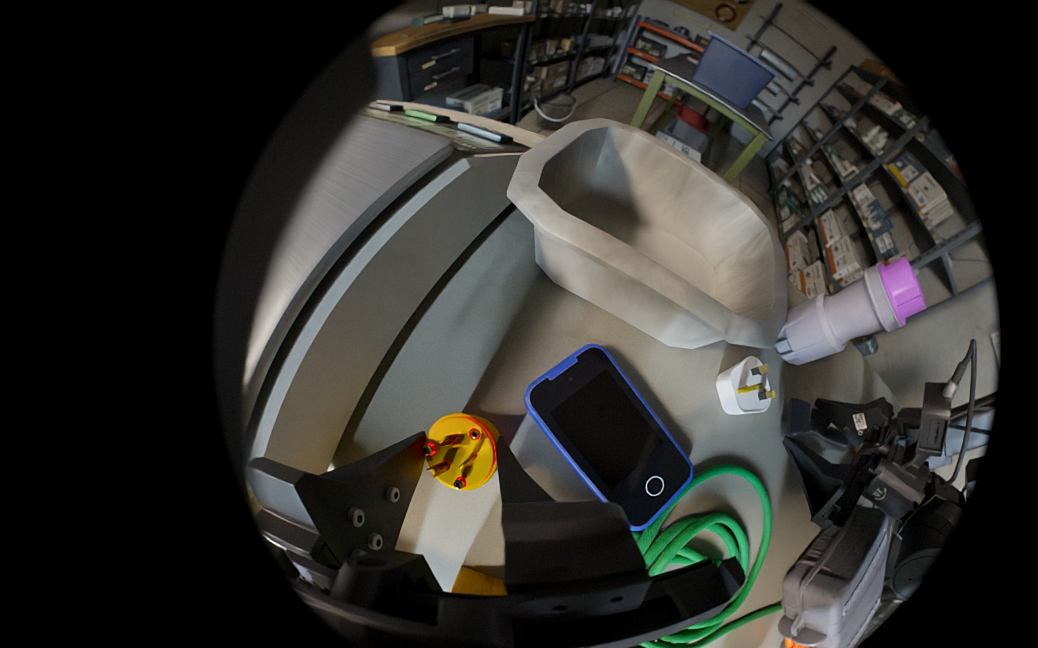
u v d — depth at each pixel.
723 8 1.213
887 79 0.607
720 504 0.182
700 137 1.594
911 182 0.690
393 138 0.086
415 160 0.086
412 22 0.436
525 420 0.162
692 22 1.543
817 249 1.995
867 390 0.318
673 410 0.195
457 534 0.125
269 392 0.051
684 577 0.054
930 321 0.772
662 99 2.541
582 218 0.220
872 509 0.169
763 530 0.183
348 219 0.069
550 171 0.142
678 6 1.388
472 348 0.165
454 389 0.154
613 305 0.185
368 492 0.057
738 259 0.212
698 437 0.194
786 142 2.278
